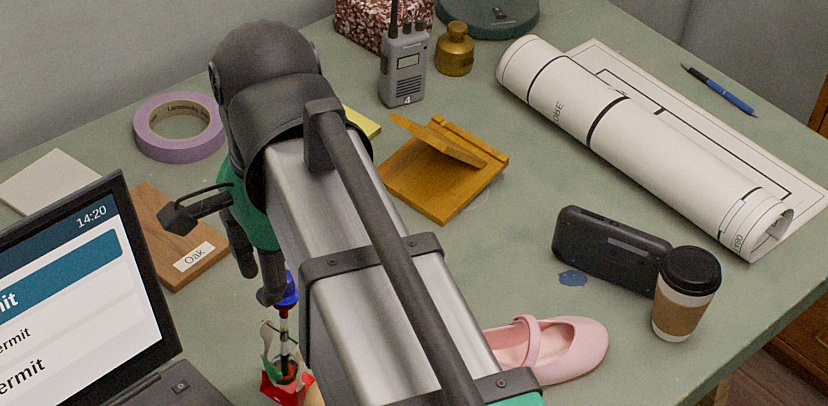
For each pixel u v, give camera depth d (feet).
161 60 5.008
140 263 3.615
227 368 3.899
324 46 5.223
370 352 1.872
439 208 4.468
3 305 3.317
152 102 4.734
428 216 4.471
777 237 4.490
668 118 5.027
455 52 5.039
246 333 4.012
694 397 4.036
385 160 4.633
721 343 4.132
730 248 4.399
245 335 4.005
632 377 3.993
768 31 7.852
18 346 3.391
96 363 3.605
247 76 2.453
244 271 3.219
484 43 5.326
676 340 4.097
